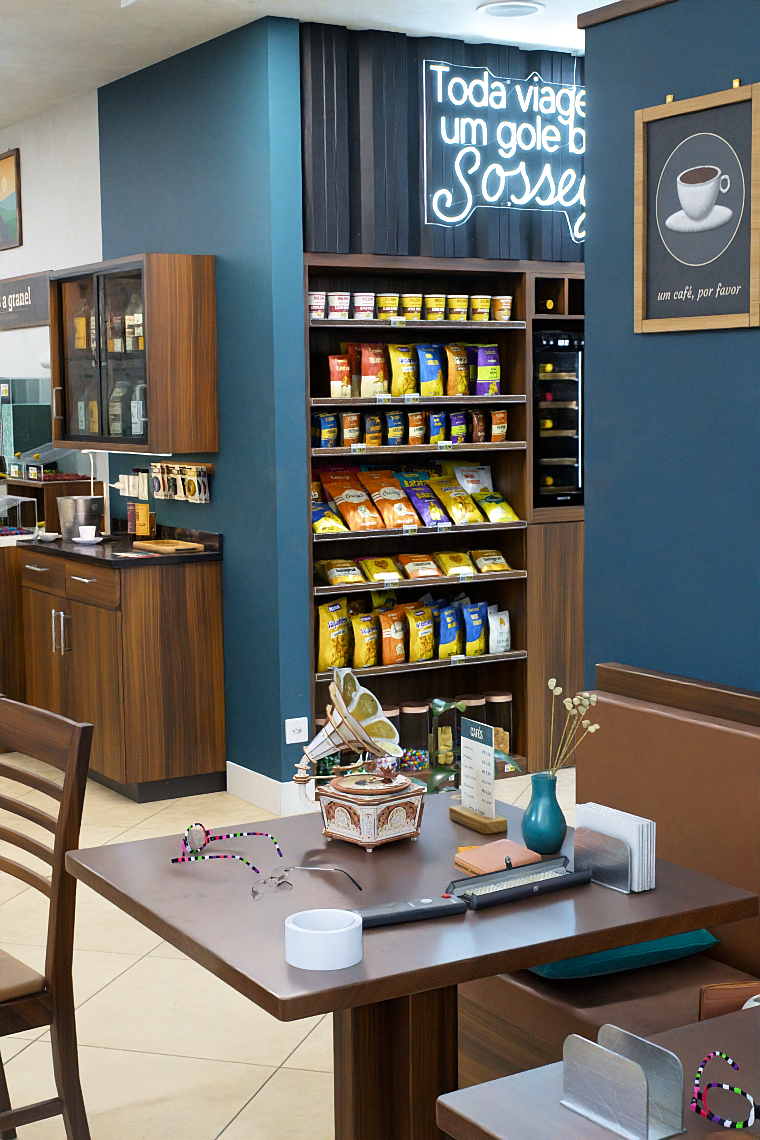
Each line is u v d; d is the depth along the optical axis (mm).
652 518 3266
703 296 3090
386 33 5848
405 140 5923
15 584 6922
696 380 3133
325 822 2725
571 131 6231
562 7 5525
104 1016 3998
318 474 6159
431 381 6107
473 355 6301
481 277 6496
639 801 3183
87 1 5360
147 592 6009
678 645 3225
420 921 2312
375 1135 2538
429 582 6139
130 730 6019
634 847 2417
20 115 7520
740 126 2980
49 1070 3683
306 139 5738
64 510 6697
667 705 3184
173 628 6074
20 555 6923
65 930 2955
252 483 5904
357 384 6018
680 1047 1859
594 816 2488
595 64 3325
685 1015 2743
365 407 6422
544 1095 1737
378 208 5887
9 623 6922
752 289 2964
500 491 6478
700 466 3139
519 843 2704
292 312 5728
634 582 3325
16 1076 3652
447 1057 2594
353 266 5871
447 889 2406
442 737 6290
